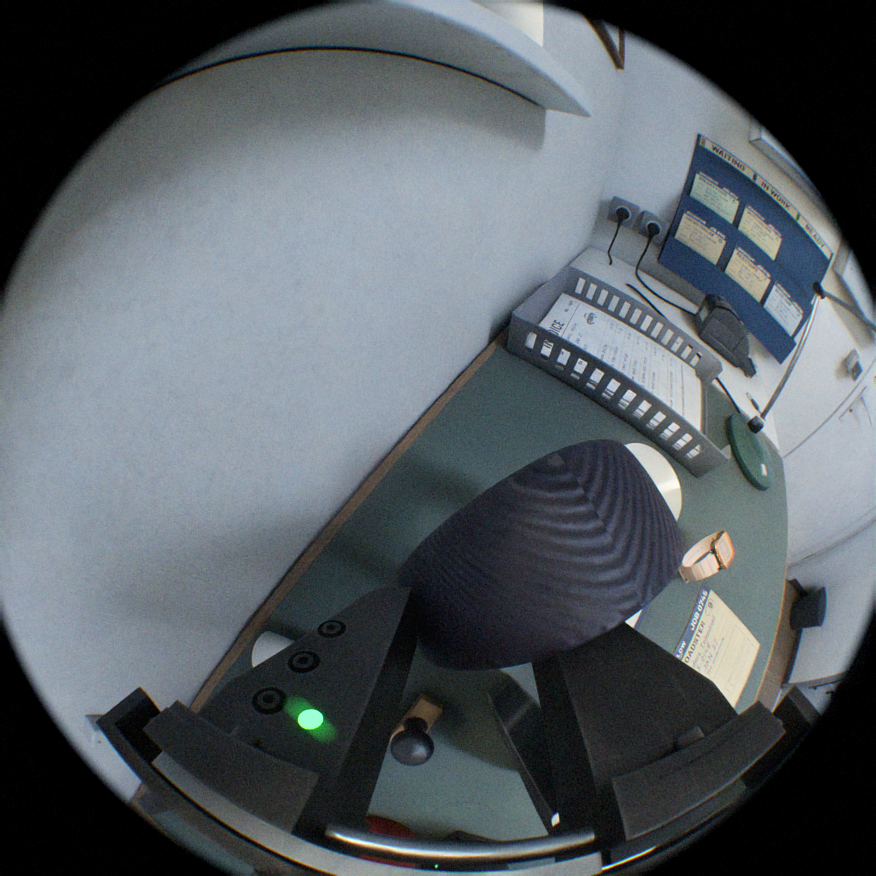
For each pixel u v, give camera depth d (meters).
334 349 0.165
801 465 0.501
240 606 0.200
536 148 0.174
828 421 0.297
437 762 0.153
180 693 0.140
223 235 0.067
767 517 0.245
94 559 0.062
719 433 0.321
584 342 0.373
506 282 0.329
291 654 0.055
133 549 0.087
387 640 0.064
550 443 0.307
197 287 0.072
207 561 0.146
